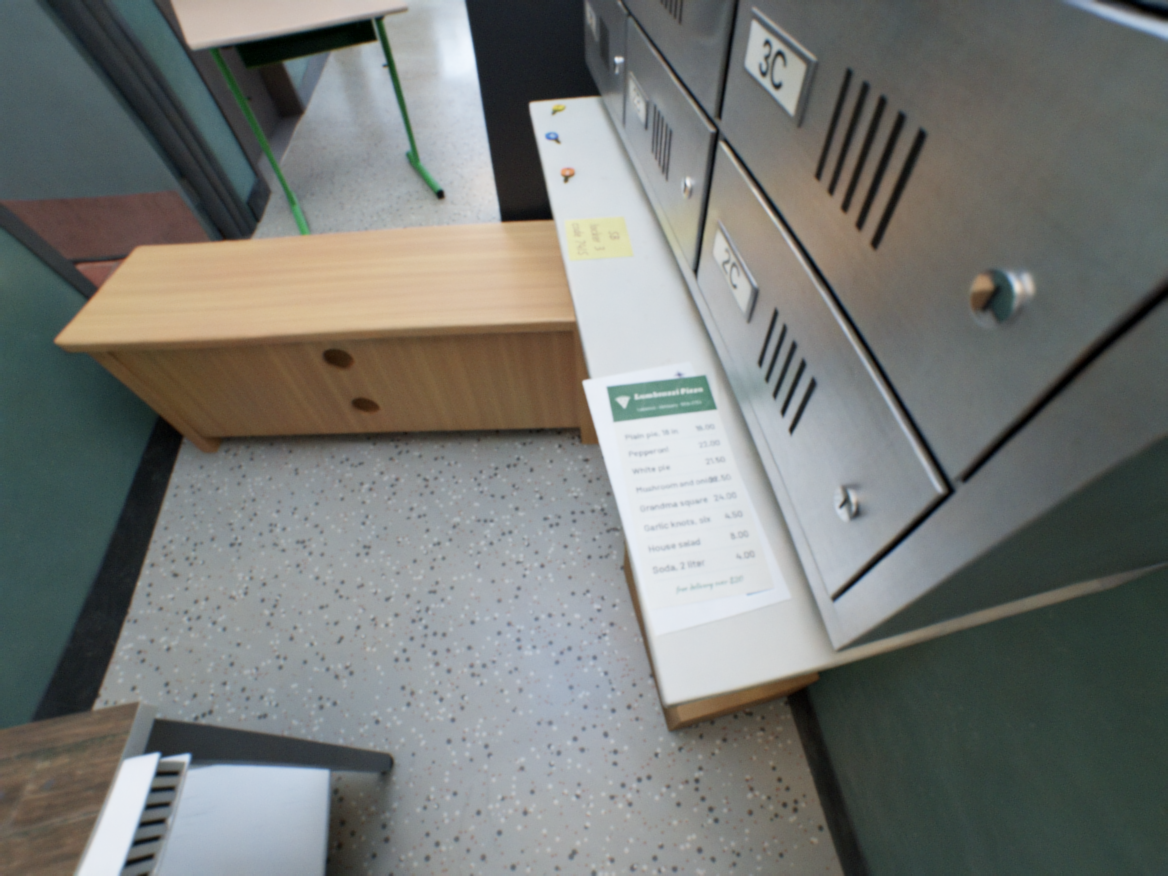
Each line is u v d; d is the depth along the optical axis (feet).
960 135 0.507
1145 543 0.796
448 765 3.522
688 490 1.416
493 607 4.190
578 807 3.390
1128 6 1.064
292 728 3.616
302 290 3.888
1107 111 0.377
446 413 4.648
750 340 1.182
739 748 3.606
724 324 1.329
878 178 0.646
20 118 5.424
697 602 1.248
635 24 1.631
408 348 3.960
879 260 0.682
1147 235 0.364
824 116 0.734
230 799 2.747
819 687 3.315
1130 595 1.279
